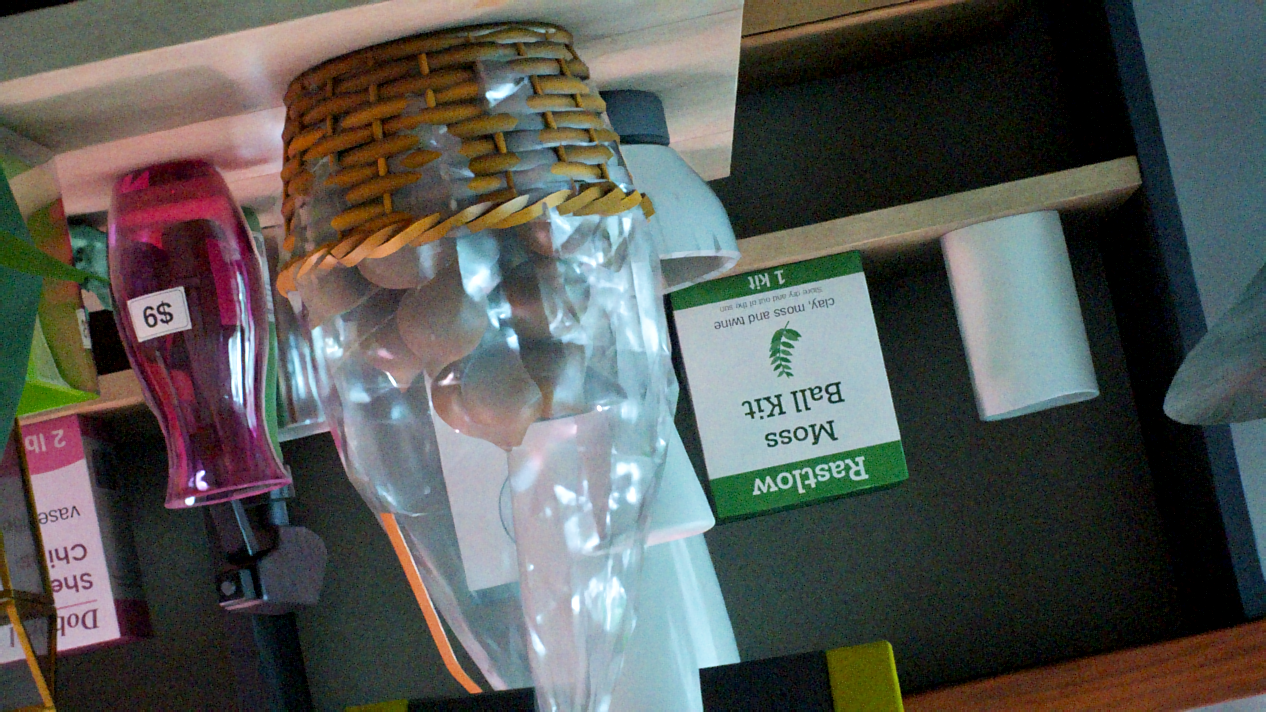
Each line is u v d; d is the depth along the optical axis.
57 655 2.294
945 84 2.507
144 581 2.482
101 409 2.266
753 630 2.471
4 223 0.745
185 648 2.477
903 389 2.486
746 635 2.471
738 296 2.266
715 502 2.252
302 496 2.486
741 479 2.254
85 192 1.792
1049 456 2.480
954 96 2.506
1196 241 2.513
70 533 2.252
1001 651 2.467
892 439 2.258
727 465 2.255
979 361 2.273
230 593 1.858
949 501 2.478
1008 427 2.482
